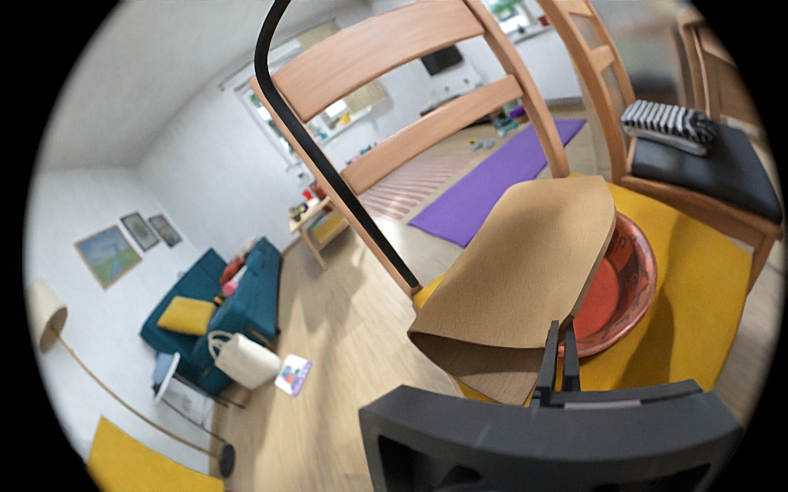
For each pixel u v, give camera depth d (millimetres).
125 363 605
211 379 1153
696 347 81
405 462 59
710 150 133
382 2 1954
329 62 240
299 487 548
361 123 2883
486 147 1846
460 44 1952
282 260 2807
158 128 1474
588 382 147
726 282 73
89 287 510
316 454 654
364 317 1129
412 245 1369
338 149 2783
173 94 1268
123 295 851
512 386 135
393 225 1708
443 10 231
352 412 748
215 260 2289
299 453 681
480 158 1784
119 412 356
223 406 1187
